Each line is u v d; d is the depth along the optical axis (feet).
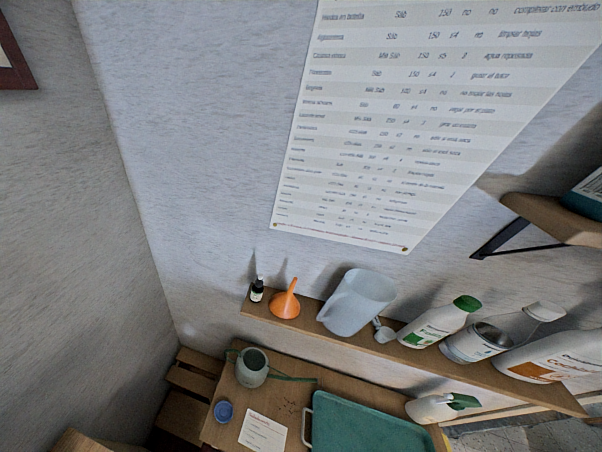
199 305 2.732
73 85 1.141
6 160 0.963
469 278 1.311
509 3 0.663
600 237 0.691
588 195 0.762
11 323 1.162
